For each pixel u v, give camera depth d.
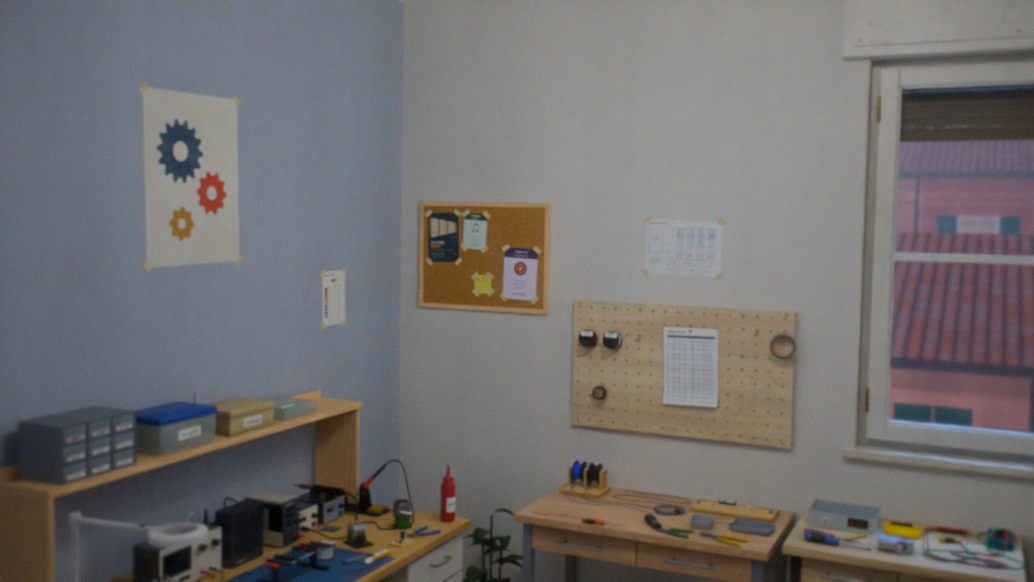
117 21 2.966
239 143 3.463
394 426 4.456
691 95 3.870
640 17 3.937
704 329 3.868
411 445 4.471
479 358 4.308
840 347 3.691
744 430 3.826
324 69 3.881
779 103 3.736
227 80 3.396
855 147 3.633
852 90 3.628
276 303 3.679
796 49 3.701
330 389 4.006
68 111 2.823
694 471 3.942
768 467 3.822
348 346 4.107
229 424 3.195
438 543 3.443
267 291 3.630
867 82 3.606
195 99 3.264
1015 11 3.355
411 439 4.469
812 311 3.725
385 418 4.385
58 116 2.794
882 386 3.664
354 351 4.147
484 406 4.310
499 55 4.195
